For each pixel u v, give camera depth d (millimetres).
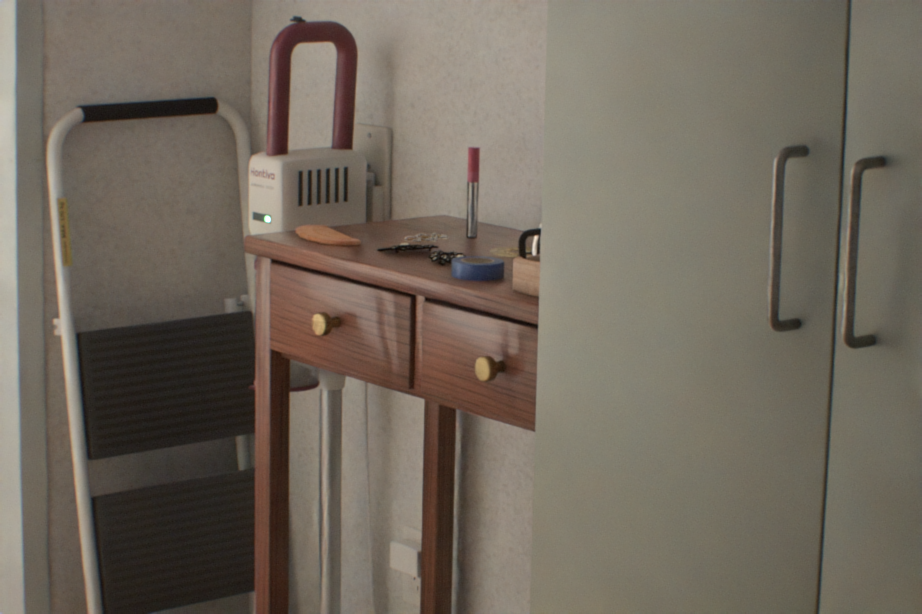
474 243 3048
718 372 2235
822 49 2090
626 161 2297
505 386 2715
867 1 2044
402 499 3462
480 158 3243
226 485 3594
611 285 2333
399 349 2857
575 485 2407
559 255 2386
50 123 3406
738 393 2218
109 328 3465
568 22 2337
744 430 2218
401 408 3439
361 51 3417
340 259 2914
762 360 2190
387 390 3460
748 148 2173
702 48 2202
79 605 3580
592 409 2375
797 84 2118
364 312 2901
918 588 2076
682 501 2291
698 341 2251
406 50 3339
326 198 3314
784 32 2122
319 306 2970
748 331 2200
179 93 3548
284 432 3108
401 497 3463
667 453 2300
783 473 2186
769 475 2200
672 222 2259
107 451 3453
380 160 3392
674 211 2255
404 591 3472
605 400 2359
